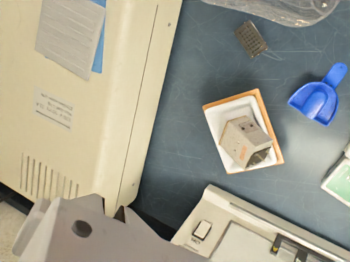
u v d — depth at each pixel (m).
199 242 0.564
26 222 0.124
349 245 0.576
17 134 0.619
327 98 0.517
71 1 0.470
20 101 0.591
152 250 0.115
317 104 0.522
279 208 0.614
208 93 0.614
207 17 0.576
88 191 0.577
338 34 0.497
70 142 0.564
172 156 0.686
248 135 0.516
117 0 0.452
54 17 0.493
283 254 0.568
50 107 0.562
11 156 0.645
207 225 0.584
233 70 0.582
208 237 0.575
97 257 0.097
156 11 0.507
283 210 0.612
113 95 0.504
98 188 0.573
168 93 0.651
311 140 0.556
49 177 0.613
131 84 0.527
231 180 0.642
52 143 0.584
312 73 0.527
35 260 0.087
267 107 0.573
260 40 0.537
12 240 0.638
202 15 0.579
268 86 0.563
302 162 0.573
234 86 0.589
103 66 0.491
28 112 0.590
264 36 0.544
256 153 0.507
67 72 0.525
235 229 0.596
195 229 0.581
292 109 0.556
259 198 0.626
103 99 0.508
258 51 0.543
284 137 0.574
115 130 0.540
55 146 0.583
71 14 0.478
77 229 0.100
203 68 0.605
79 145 0.557
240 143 0.523
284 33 0.529
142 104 0.586
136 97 0.557
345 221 0.568
